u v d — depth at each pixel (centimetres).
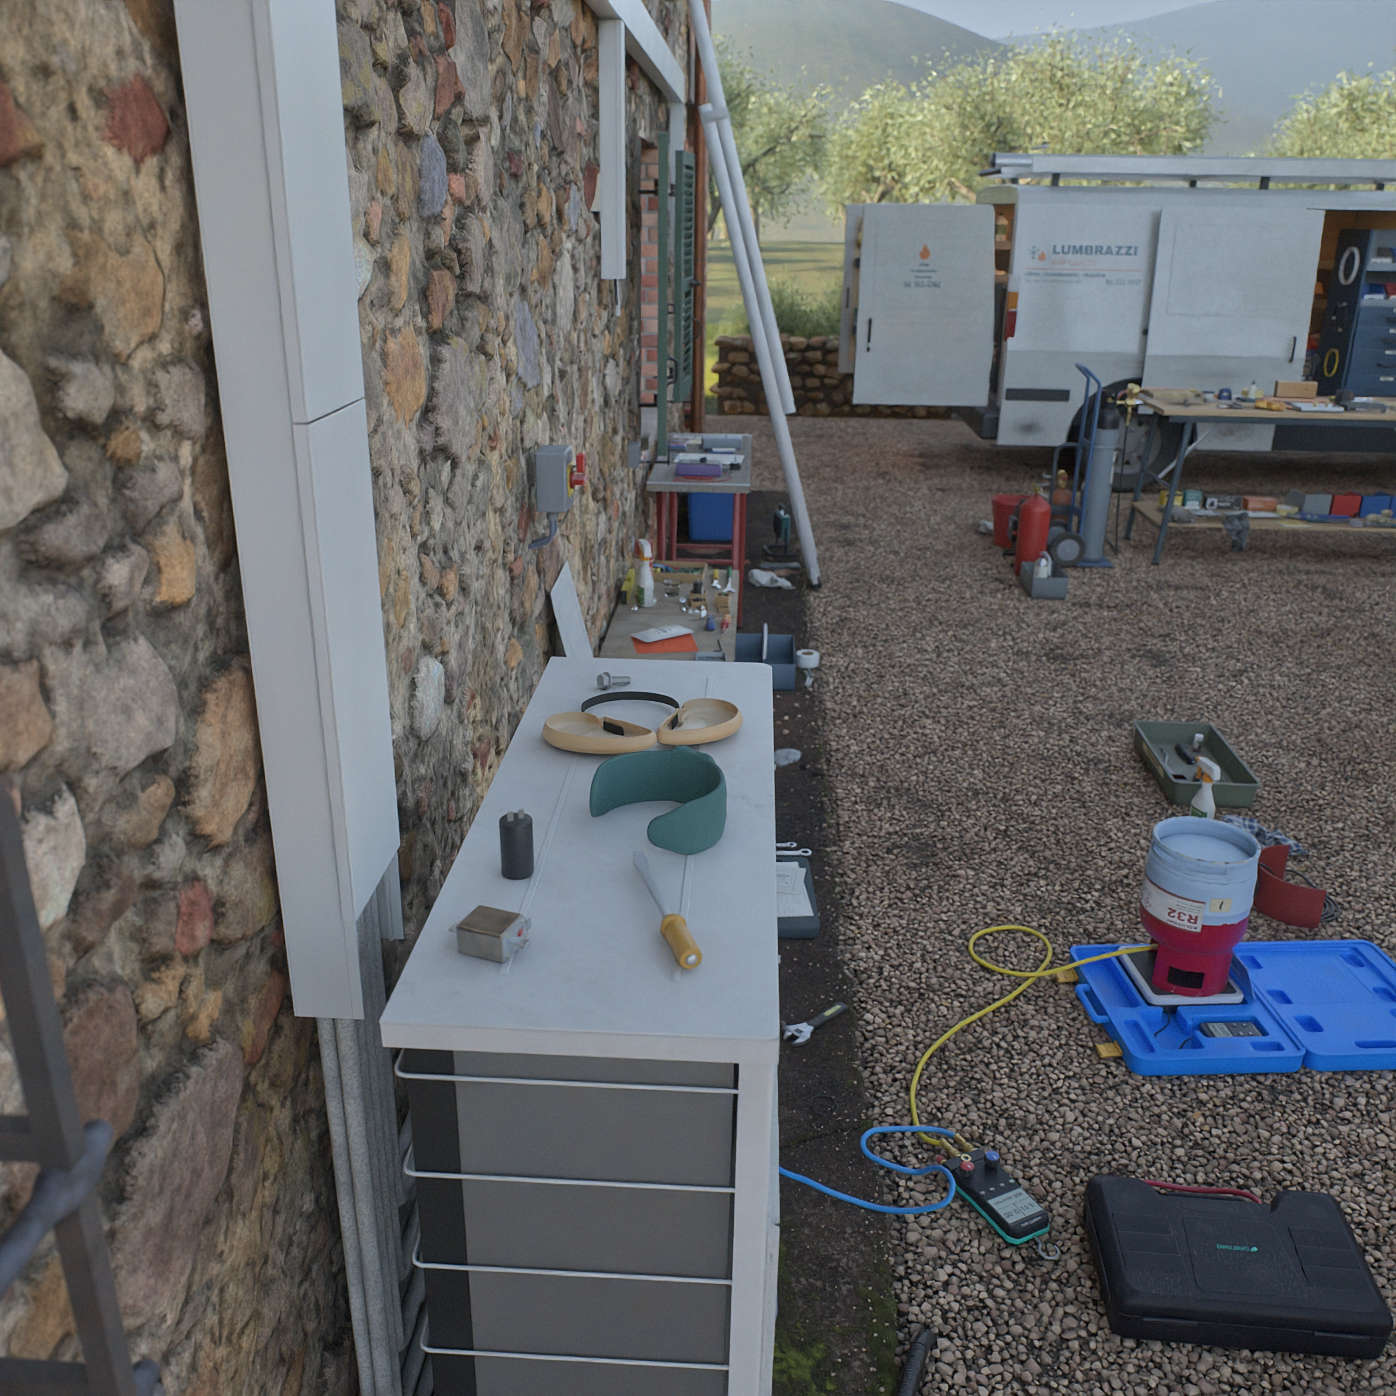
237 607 120.9
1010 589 646.0
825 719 482.2
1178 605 623.9
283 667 118.4
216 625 117.7
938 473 932.7
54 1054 64.3
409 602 178.9
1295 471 957.5
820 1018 298.8
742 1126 111.3
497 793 151.6
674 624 422.0
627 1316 121.1
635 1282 119.4
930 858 378.0
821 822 398.0
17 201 83.4
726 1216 115.9
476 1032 108.9
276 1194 135.1
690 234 613.5
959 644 562.7
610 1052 108.8
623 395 460.8
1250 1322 210.4
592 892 129.9
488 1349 123.7
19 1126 66.2
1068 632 582.1
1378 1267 231.9
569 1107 112.3
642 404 513.5
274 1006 132.3
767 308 605.5
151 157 99.7
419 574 187.3
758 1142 111.8
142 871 103.2
